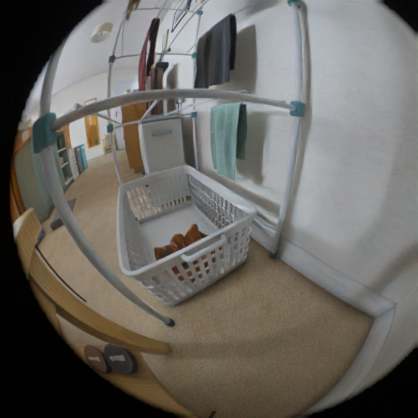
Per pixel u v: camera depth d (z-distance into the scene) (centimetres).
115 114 237.9
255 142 45.3
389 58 8.4
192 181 70.4
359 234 26.9
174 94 12.0
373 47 9.7
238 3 22.8
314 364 14.1
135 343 9.4
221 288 39.4
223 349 21.5
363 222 25.7
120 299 27.1
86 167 166.4
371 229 24.2
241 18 27.0
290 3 12.2
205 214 66.5
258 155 46.1
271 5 17.7
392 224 19.6
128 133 106.4
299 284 39.9
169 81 93.7
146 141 58.6
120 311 23.2
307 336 23.2
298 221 41.4
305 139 32.2
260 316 31.0
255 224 56.4
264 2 17.8
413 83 6.9
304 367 14.1
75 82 103.9
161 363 13.1
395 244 18.9
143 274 19.7
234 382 11.8
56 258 22.3
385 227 21.1
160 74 71.2
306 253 41.0
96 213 64.3
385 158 18.8
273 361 17.8
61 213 6.3
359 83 17.2
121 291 13.7
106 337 5.1
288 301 34.8
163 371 10.7
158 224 63.6
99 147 249.2
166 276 40.1
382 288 21.0
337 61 18.1
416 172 13.4
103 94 196.5
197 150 75.5
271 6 18.0
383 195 20.8
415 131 11.3
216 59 31.7
